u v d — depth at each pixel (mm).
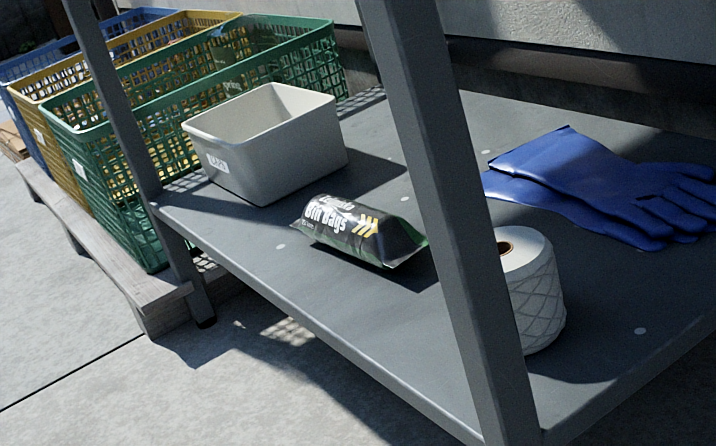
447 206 487
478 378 548
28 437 1188
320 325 790
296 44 1343
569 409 590
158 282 1310
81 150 1284
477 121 1122
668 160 870
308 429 1029
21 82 1834
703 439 820
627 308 672
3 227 2070
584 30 1023
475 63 1239
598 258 749
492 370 534
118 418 1168
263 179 1057
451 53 1280
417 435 961
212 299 1368
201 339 1296
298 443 1010
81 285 1610
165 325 1339
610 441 860
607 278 717
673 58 921
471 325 522
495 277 517
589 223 800
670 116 975
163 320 1335
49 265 1751
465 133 481
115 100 1167
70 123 1551
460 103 474
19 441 1185
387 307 782
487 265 512
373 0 446
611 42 993
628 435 860
